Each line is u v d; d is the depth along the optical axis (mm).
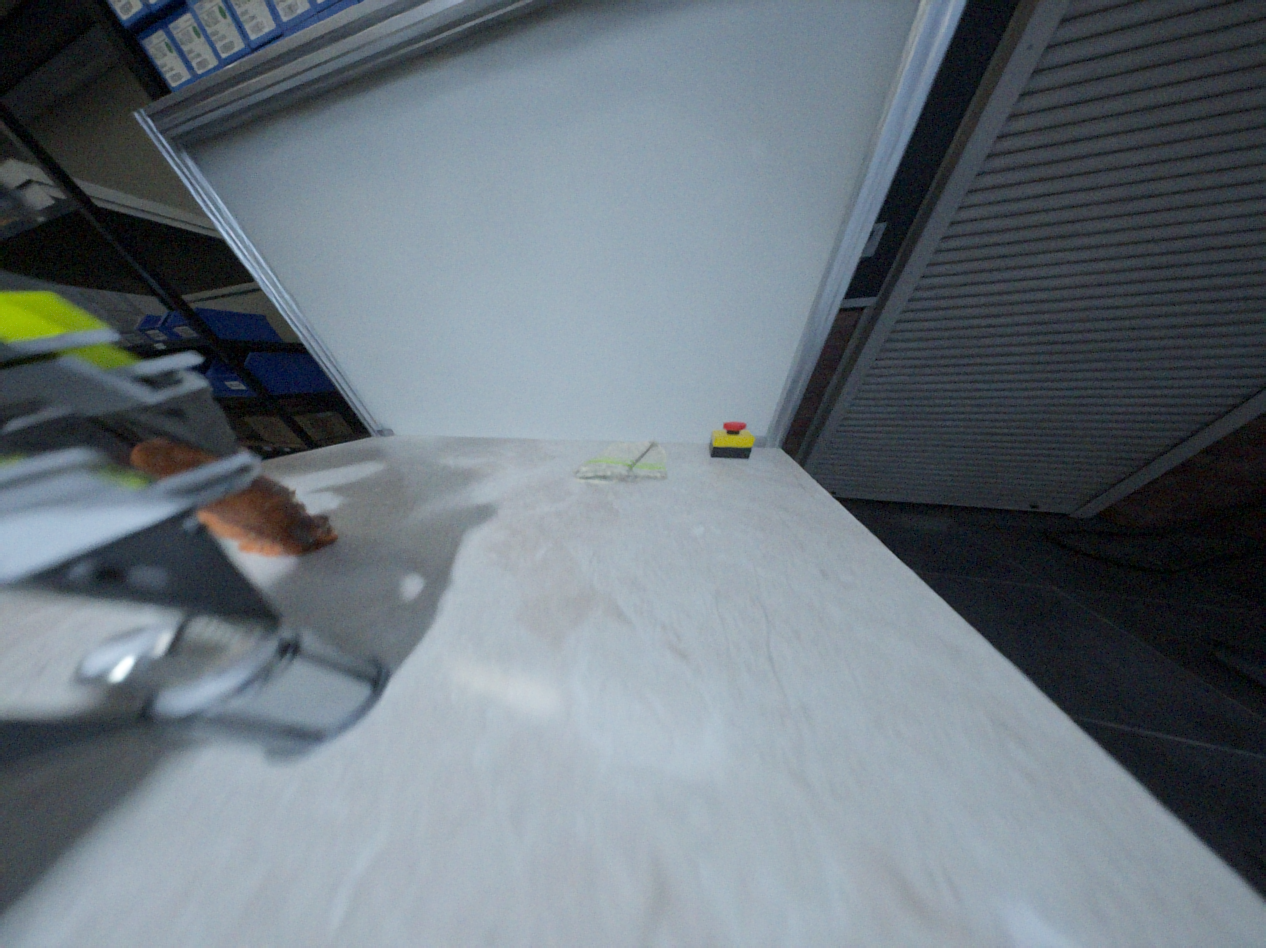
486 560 245
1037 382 1001
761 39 273
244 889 90
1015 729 122
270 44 444
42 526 85
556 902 86
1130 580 904
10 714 71
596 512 320
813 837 96
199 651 91
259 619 111
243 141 419
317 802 108
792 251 366
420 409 702
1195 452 1004
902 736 121
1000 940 78
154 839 101
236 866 95
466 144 368
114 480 104
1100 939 78
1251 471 947
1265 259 730
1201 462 1023
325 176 425
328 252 499
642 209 372
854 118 291
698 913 84
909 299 937
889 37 258
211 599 104
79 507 91
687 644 164
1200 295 788
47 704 146
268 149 419
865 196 307
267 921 85
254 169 440
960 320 942
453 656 163
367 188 424
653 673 149
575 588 210
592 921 83
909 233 868
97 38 1003
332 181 428
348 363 656
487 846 97
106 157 1302
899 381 1095
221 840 100
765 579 211
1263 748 518
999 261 836
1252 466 938
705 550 247
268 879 92
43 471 92
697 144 325
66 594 89
